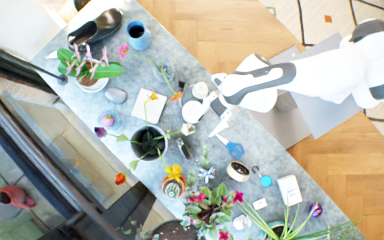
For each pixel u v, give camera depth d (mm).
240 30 2429
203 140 1538
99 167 2427
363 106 1215
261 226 1302
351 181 2391
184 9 2439
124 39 1554
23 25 1425
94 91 1526
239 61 2424
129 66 1551
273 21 2426
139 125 1545
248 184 1531
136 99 1547
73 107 1552
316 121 1560
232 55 2426
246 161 1533
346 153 2397
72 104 1552
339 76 895
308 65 961
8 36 1397
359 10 2411
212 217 894
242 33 2428
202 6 2437
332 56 908
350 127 2400
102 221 613
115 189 2422
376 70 881
